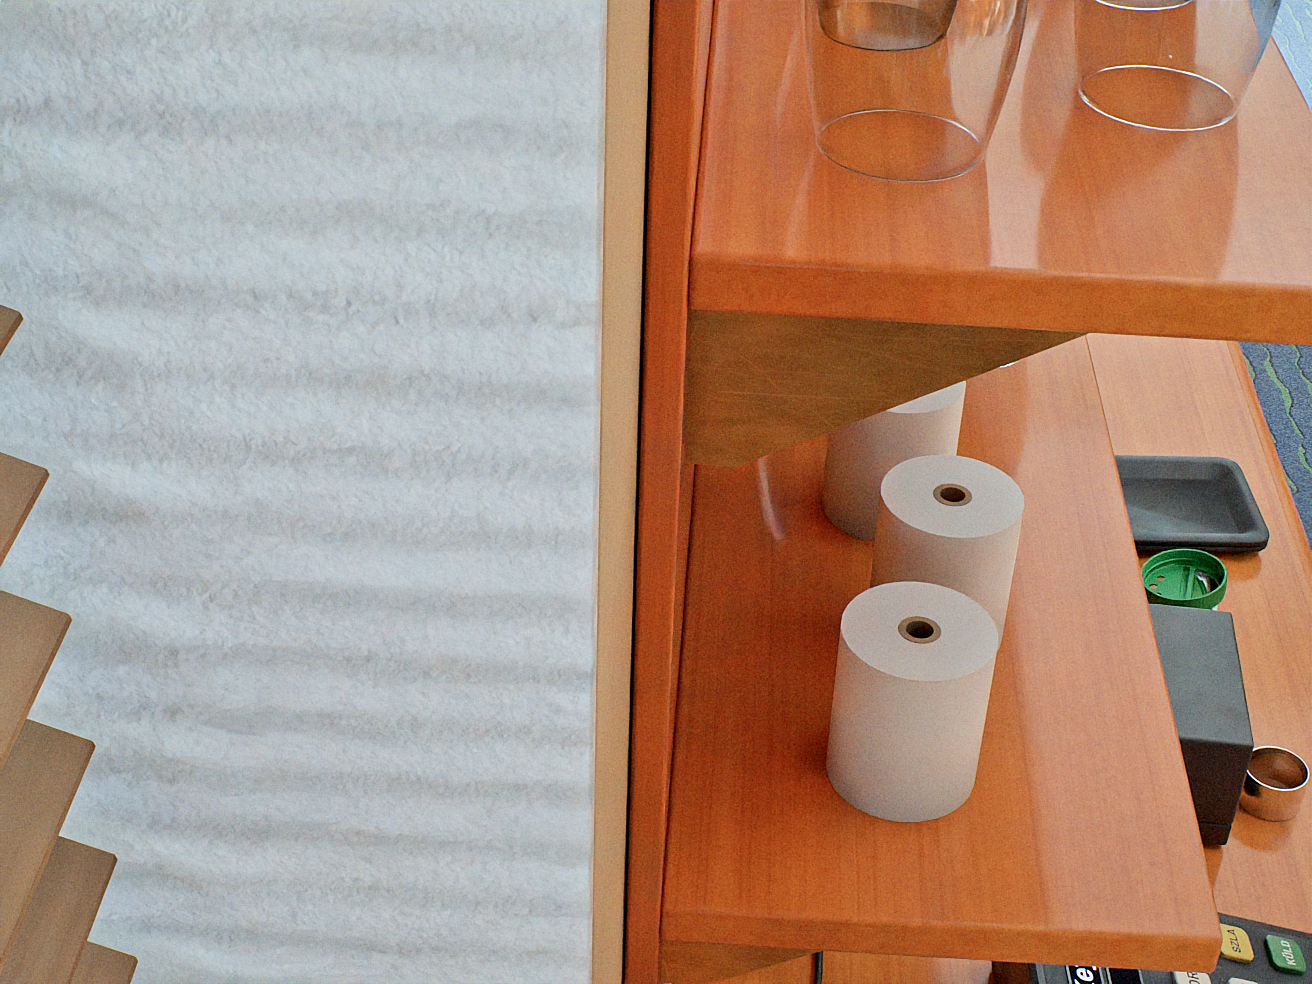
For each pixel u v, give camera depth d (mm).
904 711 814
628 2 480
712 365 743
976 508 903
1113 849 839
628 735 752
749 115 721
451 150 428
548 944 570
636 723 750
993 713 908
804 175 682
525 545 488
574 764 529
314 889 563
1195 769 1316
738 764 876
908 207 664
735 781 867
